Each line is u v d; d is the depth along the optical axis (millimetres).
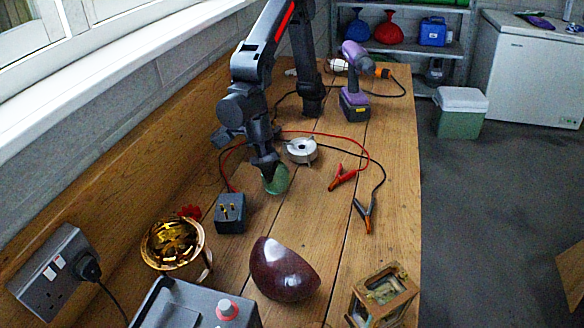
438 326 1096
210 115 869
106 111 574
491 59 2105
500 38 1947
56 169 473
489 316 1070
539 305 1032
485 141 2116
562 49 1768
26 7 2399
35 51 558
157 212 681
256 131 631
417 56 2920
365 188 696
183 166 768
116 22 724
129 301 498
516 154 1936
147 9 822
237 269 551
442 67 2630
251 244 598
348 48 873
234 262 565
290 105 1062
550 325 935
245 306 341
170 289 365
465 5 2192
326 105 1040
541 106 2050
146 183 639
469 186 1765
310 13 729
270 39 602
